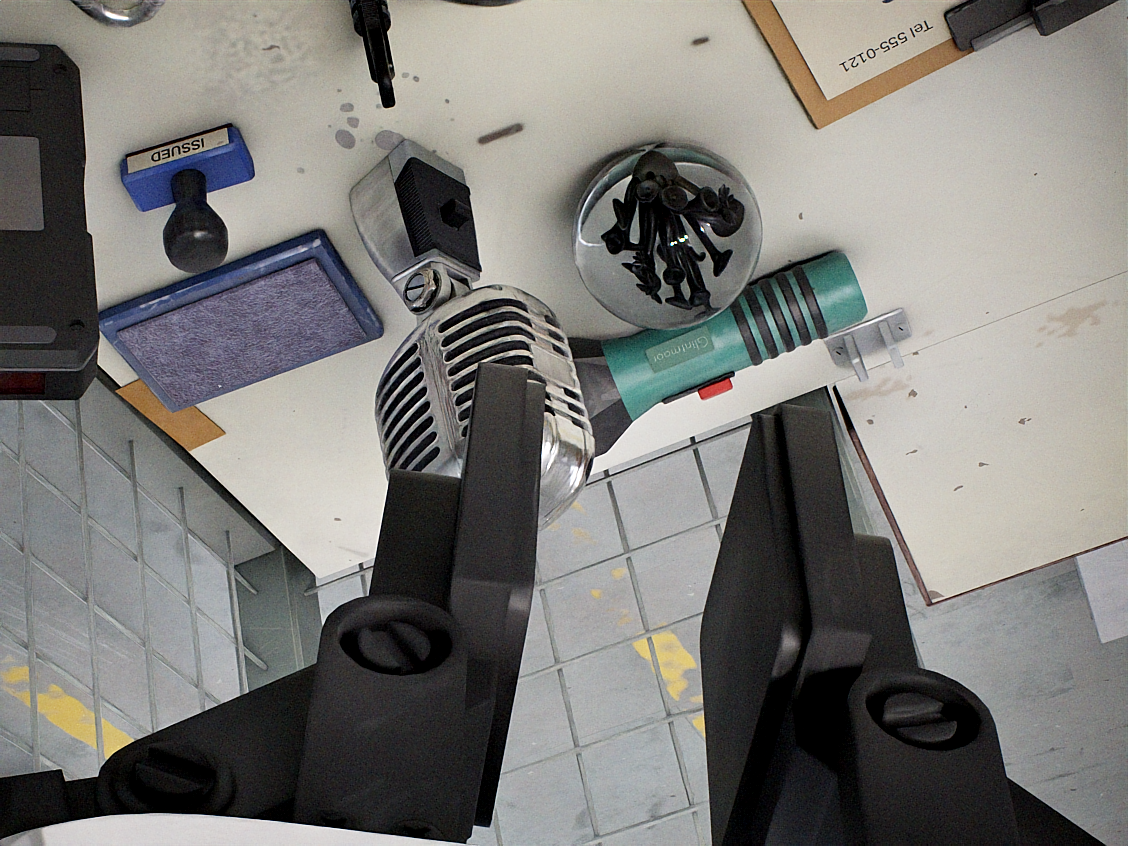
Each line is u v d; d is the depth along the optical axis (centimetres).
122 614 267.7
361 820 13.4
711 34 74.2
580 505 262.4
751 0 72.6
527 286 85.1
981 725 15.1
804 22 73.8
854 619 15.7
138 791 14.1
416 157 75.9
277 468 93.8
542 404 18.2
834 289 84.3
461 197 77.1
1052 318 93.3
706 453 256.5
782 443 18.1
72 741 296.2
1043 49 77.7
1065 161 83.7
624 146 78.6
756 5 72.9
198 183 73.5
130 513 247.6
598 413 85.8
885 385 95.8
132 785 14.2
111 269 80.0
